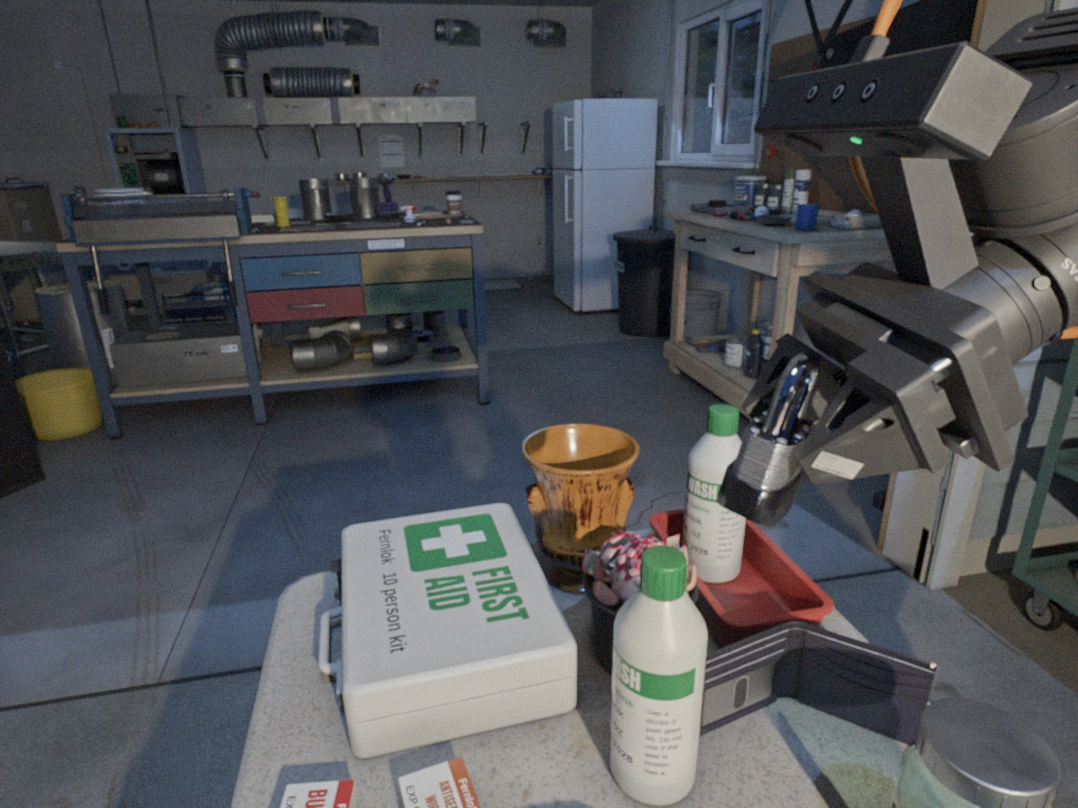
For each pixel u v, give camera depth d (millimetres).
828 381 337
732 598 747
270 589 2013
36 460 2713
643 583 476
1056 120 241
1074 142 245
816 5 3108
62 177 5803
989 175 264
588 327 4898
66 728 1538
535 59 6254
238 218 2895
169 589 2025
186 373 3196
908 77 224
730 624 640
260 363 3463
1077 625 1788
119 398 3074
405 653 574
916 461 271
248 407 3484
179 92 5769
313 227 3161
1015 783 384
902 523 2024
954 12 1697
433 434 3096
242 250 2970
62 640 1820
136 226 2820
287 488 2624
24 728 1540
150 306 3743
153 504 2526
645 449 2890
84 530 2359
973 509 1865
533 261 6889
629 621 483
